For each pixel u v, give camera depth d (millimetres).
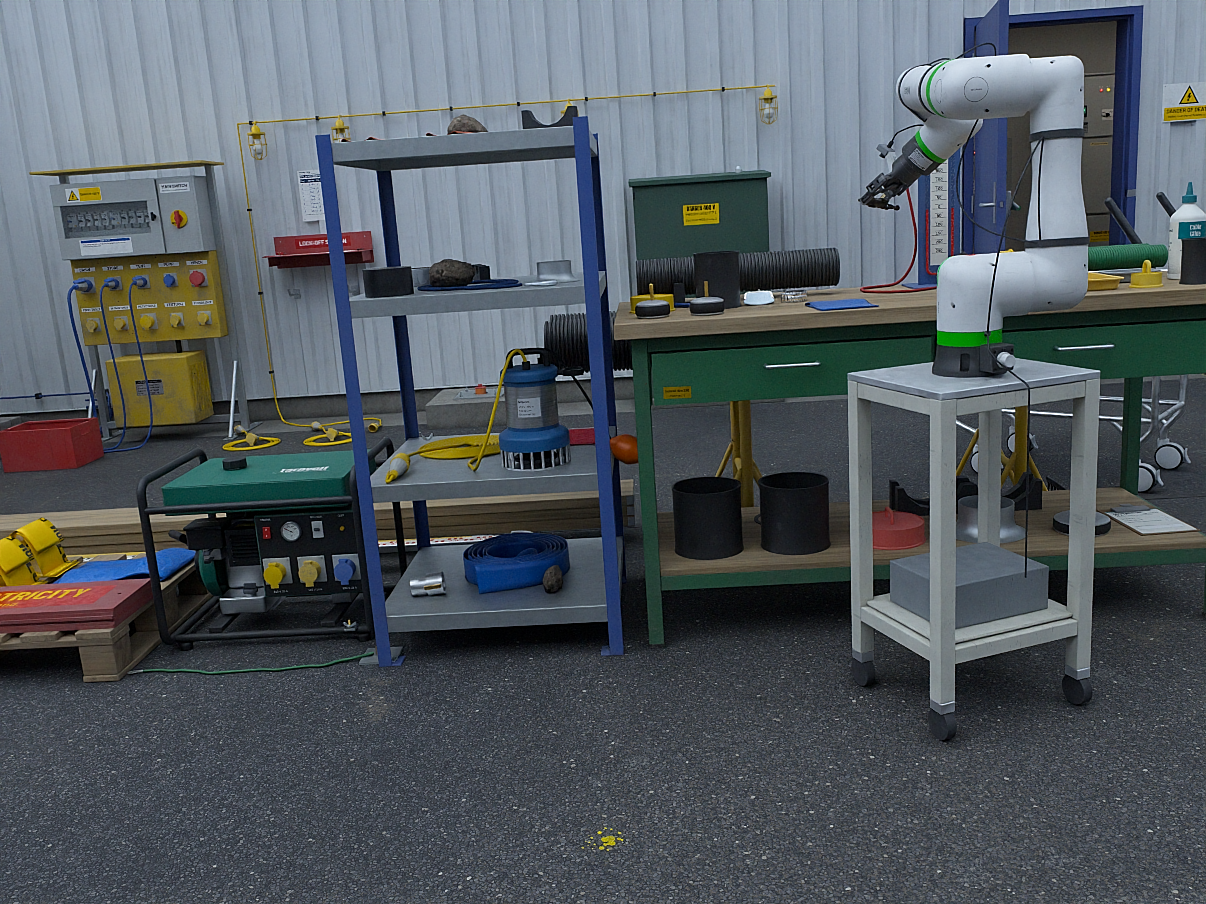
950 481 2184
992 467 2596
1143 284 2698
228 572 3237
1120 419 4028
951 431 2162
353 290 6557
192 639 3101
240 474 3102
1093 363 2690
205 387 6432
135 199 6050
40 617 2915
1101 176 9222
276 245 6560
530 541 3231
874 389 2359
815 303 2763
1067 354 2686
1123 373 2693
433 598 2987
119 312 6281
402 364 3340
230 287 6374
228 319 6382
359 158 2610
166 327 6292
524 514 3766
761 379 2722
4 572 3218
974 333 2274
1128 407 3254
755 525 3195
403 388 3357
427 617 2868
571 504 3753
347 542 3038
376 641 2883
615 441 2979
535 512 3764
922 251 3125
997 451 2592
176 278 6222
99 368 6489
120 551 3845
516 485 2780
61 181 6233
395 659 2926
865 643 2562
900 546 2895
